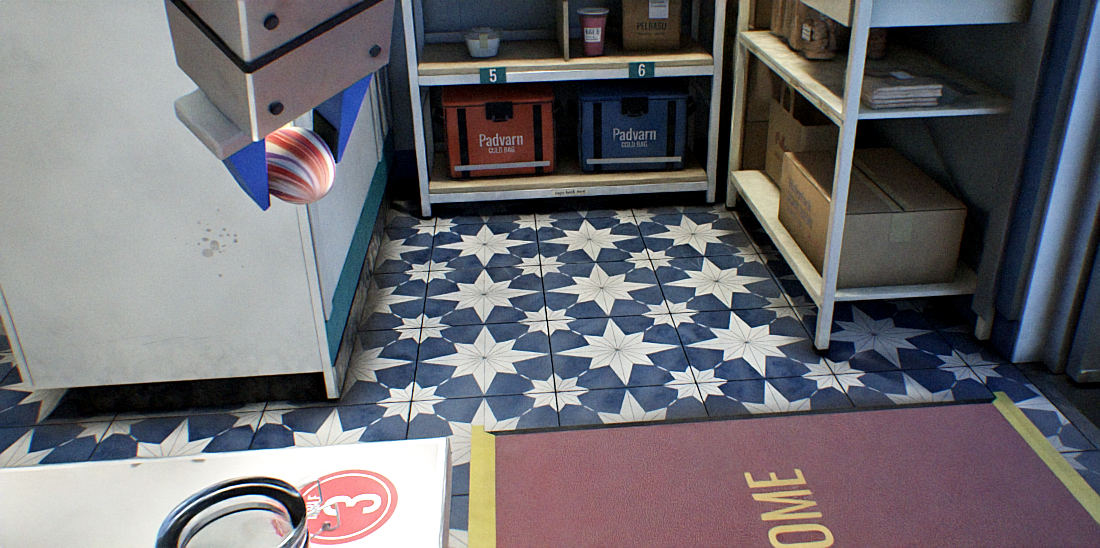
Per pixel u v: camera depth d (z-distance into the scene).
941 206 1.919
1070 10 1.639
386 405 1.822
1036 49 1.661
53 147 1.539
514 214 2.712
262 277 1.682
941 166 2.194
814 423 1.739
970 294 2.079
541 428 1.743
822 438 1.697
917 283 1.986
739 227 2.600
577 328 2.090
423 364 1.959
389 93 2.842
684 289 2.258
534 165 2.702
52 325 1.686
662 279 2.310
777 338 2.037
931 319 2.106
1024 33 1.818
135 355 1.730
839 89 1.924
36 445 1.720
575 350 2.003
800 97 2.565
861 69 1.695
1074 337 1.855
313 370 1.781
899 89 1.773
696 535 1.470
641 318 2.128
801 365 1.935
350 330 1.970
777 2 2.398
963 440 1.686
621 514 1.517
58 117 1.517
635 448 1.677
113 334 1.705
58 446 1.716
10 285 1.643
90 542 0.455
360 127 2.286
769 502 1.539
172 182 1.585
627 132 2.677
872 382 1.872
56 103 1.507
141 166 1.568
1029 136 1.779
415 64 2.476
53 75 1.486
